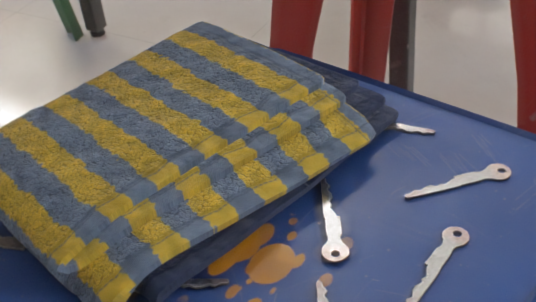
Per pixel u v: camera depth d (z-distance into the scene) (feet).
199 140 1.316
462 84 4.150
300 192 1.310
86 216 1.198
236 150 1.309
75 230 1.183
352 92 1.506
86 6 4.737
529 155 1.375
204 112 1.381
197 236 1.172
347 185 1.349
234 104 1.394
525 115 2.273
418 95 1.556
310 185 1.325
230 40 1.577
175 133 1.335
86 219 1.194
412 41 3.791
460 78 4.196
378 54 3.613
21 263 1.260
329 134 1.362
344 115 1.400
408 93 1.567
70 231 1.185
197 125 1.349
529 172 1.339
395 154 1.406
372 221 1.273
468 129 1.448
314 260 1.215
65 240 1.174
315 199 1.327
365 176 1.364
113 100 1.443
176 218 1.206
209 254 1.205
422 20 4.723
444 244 1.212
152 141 1.324
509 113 3.914
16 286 1.220
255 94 1.411
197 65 1.513
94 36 4.875
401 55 3.804
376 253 1.216
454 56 4.375
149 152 1.303
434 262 1.184
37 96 4.388
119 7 5.178
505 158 1.373
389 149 1.419
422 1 4.913
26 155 1.330
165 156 1.291
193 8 5.079
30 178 1.287
